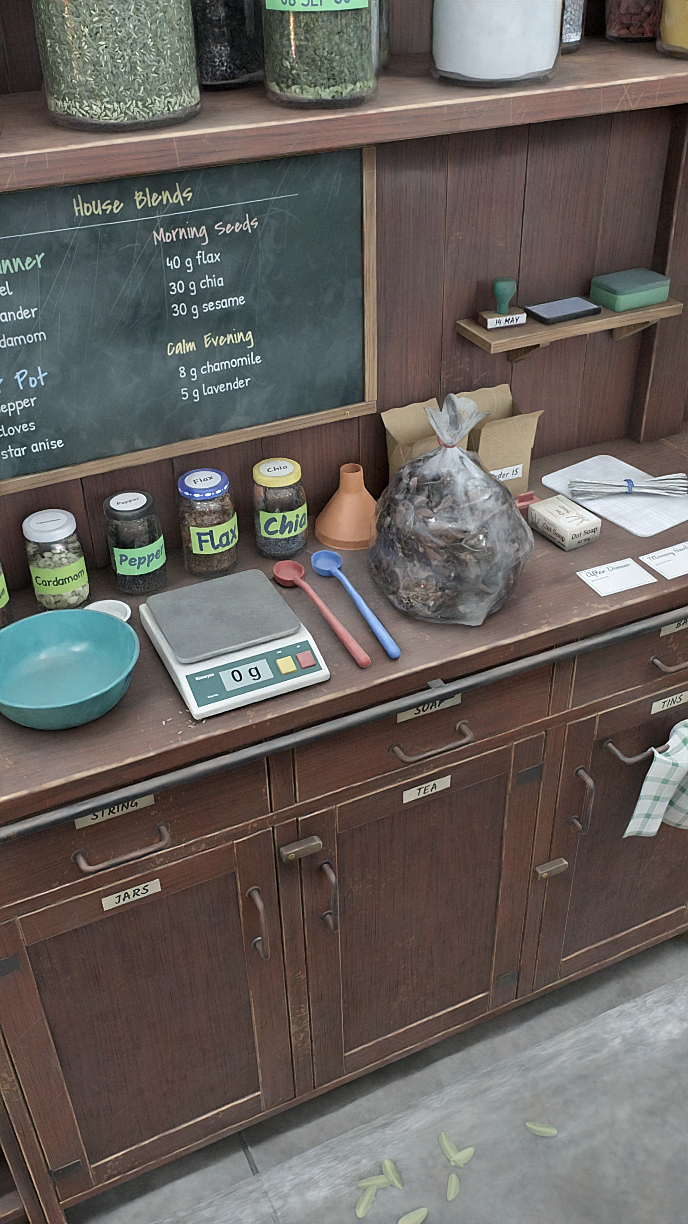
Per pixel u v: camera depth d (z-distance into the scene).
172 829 1.268
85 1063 1.430
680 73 1.129
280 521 1.428
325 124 0.995
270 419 1.445
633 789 1.647
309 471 1.527
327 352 1.429
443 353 1.520
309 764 1.310
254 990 1.495
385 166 1.340
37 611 1.384
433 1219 1.633
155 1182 1.688
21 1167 1.536
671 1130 1.737
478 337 1.455
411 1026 1.721
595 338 1.622
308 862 1.403
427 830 1.483
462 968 1.703
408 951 1.615
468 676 1.349
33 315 1.242
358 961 1.574
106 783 1.155
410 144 1.339
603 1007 1.923
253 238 1.306
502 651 1.315
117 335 1.296
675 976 1.972
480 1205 1.648
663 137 1.490
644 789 1.530
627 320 1.506
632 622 1.431
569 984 1.963
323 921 1.481
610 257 1.557
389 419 1.512
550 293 1.544
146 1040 1.459
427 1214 1.639
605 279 1.527
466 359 1.542
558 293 1.550
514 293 1.518
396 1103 1.785
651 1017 1.904
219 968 1.446
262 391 1.418
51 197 1.185
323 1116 1.769
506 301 1.451
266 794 1.305
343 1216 1.639
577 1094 1.790
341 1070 1.698
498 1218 1.632
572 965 1.838
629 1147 1.716
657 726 1.588
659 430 1.732
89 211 1.209
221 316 1.340
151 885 1.301
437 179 1.378
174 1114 1.576
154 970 1.392
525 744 1.469
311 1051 1.644
